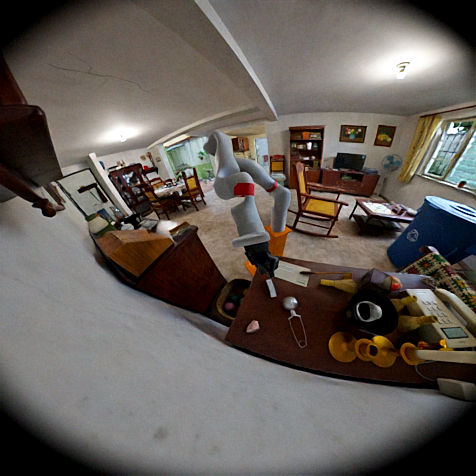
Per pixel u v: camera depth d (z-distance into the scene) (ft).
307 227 5.473
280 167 9.916
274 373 0.441
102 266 1.029
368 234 4.210
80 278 0.429
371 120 4.268
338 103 3.760
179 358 0.332
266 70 1.959
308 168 8.428
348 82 1.919
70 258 0.511
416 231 1.950
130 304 0.655
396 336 0.454
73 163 4.633
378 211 3.458
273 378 0.371
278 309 1.050
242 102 4.388
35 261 0.209
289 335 0.805
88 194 9.530
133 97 2.101
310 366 0.532
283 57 1.366
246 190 0.890
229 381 0.275
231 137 14.036
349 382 0.331
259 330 0.899
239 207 0.942
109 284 0.719
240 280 3.362
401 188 4.839
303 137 6.946
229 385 0.247
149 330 0.459
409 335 0.401
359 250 3.678
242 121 7.994
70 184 7.514
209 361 0.409
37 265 0.207
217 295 3.392
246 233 0.979
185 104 3.674
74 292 0.293
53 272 0.267
